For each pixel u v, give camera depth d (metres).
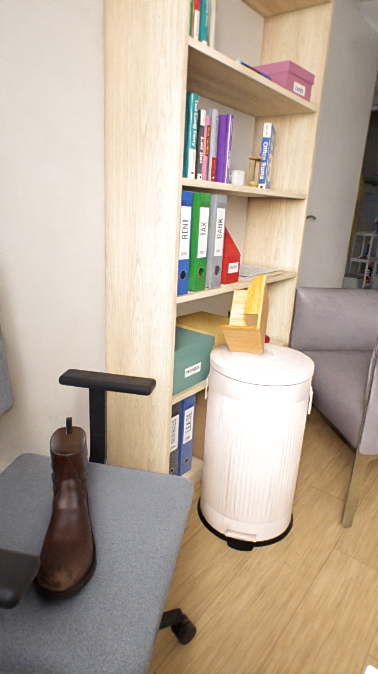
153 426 1.417
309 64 1.711
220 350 1.391
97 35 1.200
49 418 1.370
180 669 0.994
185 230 1.253
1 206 1.093
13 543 0.764
